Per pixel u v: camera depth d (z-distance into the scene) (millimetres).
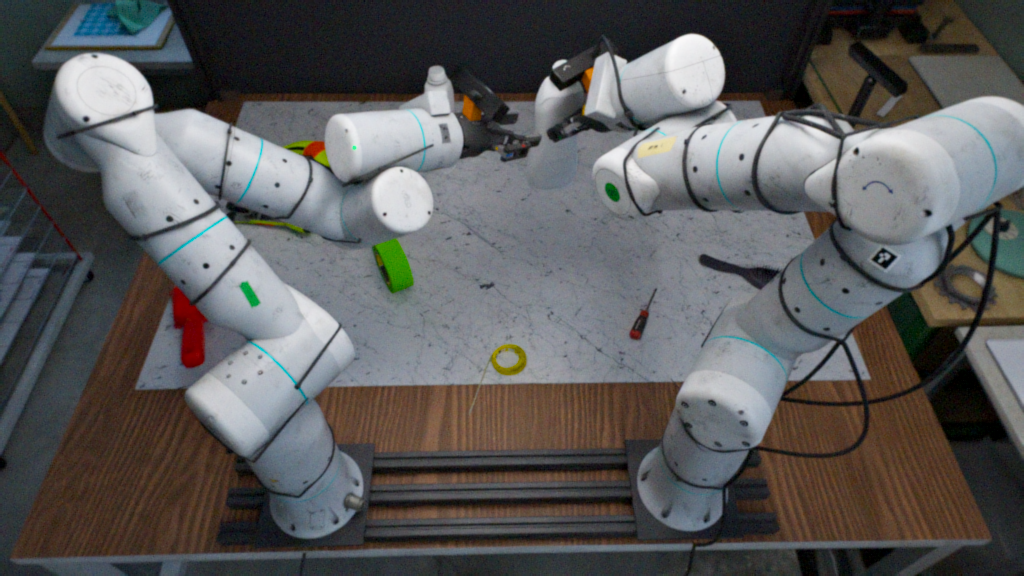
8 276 2159
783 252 1614
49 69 2279
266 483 1020
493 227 1651
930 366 1732
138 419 1319
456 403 1351
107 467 1258
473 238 1627
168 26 2383
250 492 1201
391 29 1826
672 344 1444
